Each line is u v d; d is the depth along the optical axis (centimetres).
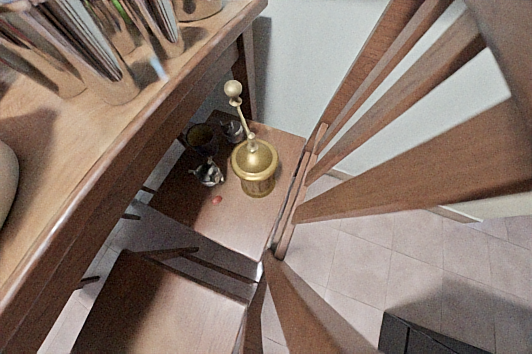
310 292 12.8
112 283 35.3
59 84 16.2
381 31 19.1
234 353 62.3
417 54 31.2
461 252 74.9
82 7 10.4
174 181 45.7
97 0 15.6
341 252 77.3
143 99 17.3
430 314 65.1
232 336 31.3
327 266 75.0
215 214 41.7
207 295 34.4
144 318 32.6
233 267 75.7
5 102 18.7
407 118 44.8
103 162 14.3
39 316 15.2
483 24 5.8
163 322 32.3
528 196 47.8
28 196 12.9
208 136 46.5
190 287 35.1
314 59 41.2
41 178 13.6
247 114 56.9
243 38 33.2
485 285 68.2
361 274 73.1
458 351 41.1
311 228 82.3
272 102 61.0
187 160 48.4
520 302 64.2
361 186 11.0
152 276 36.0
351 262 75.4
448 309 65.4
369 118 14.0
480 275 70.1
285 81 50.6
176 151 103.0
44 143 15.3
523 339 58.5
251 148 27.0
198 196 43.7
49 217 12.1
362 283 71.6
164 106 18.2
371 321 65.5
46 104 17.9
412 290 69.5
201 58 20.8
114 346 30.3
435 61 8.2
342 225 82.5
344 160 75.9
